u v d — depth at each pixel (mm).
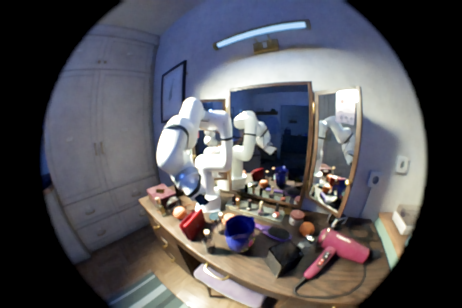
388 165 308
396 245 128
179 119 326
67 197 454
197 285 670
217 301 543
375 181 356
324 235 316
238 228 429
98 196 760
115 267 574
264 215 570
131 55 793
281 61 493
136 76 937
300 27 299
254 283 247
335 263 243
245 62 590
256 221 531
